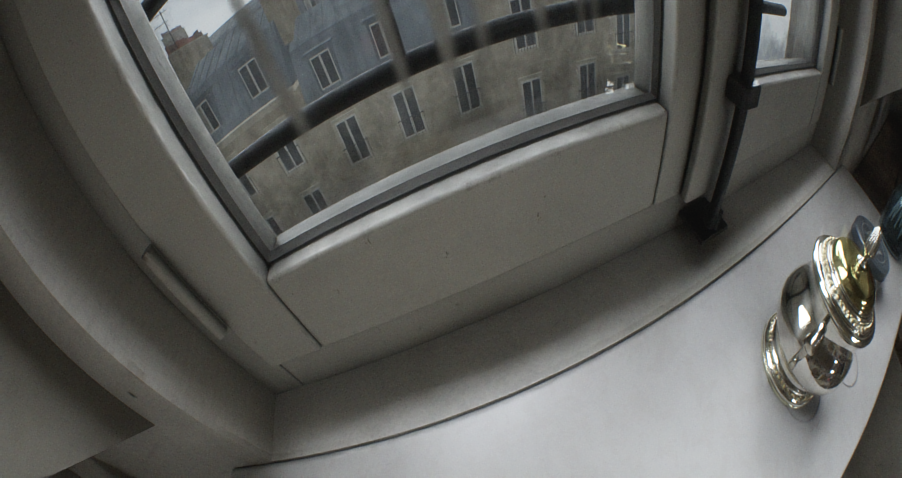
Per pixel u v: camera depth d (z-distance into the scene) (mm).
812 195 162
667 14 113
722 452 128
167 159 115
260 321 202
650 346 195
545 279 244
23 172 60
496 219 183
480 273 211
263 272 183
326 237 182
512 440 201
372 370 273
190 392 183
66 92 67
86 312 107
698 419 149
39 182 74
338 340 232
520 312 256
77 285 103
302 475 233
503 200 175
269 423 266
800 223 160
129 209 123
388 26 123
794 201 175
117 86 83
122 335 134
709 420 144
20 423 55
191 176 130
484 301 247
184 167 125
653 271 226
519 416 208
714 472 124
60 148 86
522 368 228
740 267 185
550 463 182
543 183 172
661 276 220
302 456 245
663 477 143
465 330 265
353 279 194
